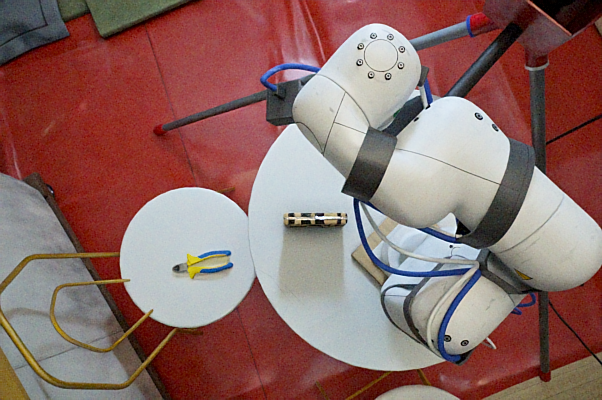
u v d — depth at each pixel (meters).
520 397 1.574
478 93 1.728
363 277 0.923
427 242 0.665
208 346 1.597
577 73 1.740
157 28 1.765
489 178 0.361
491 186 0.362
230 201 1.209
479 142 0.364
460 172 0.363
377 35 0.374
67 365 1.051
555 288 0.375
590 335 1.603
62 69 1.741
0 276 1.005
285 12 1.775
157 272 1.179
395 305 0.532
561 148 1.698
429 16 1.772
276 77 1.737
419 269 0.640
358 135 0.367
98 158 1.692
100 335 1.298
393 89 0.375
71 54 1.750
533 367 1.588
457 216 0.397
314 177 0.952
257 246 0.931
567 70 1.741
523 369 1.587
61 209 1.665
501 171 0.361
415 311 0.464
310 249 0.931
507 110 1.719
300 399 1.572
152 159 1.692
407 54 0.374
